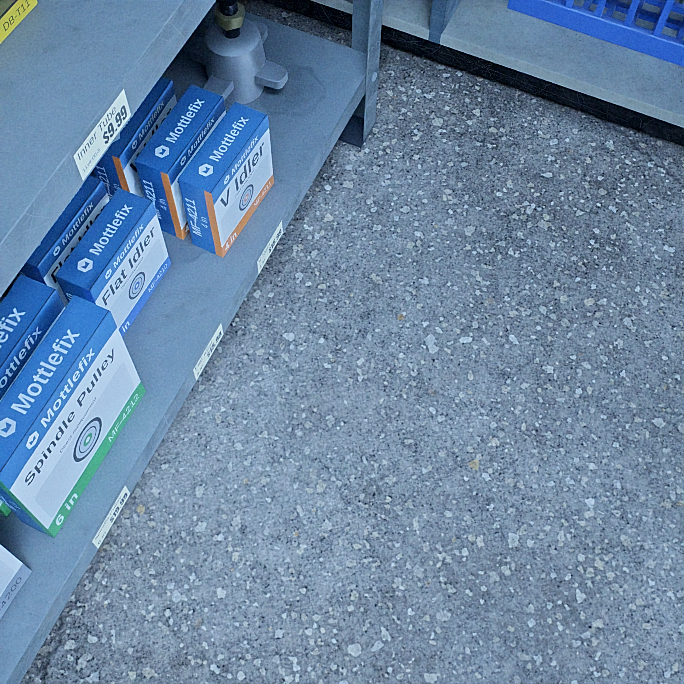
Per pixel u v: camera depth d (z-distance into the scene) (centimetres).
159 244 91.2
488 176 116.4
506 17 115.2
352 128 119.1
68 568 81.4
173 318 93.0
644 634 91.1
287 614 91.6
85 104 56.4
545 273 110.0
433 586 93.0
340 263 110.3
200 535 95.1
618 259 111.0
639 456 99.6
